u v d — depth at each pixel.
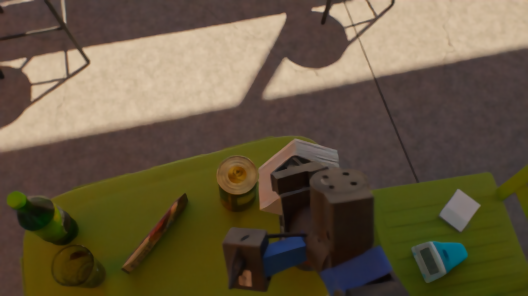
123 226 0.922
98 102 1.845
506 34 2.054
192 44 1.978
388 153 1.792
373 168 1.764
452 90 1.922
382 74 1.945
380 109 1.874
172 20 2.027
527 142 1.832
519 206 1.719
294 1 2.094
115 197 0.947
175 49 1.965
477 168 1.778
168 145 1.777
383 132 1.830
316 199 0.445
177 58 1.946
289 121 1.838
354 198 0.419
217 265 0.896
